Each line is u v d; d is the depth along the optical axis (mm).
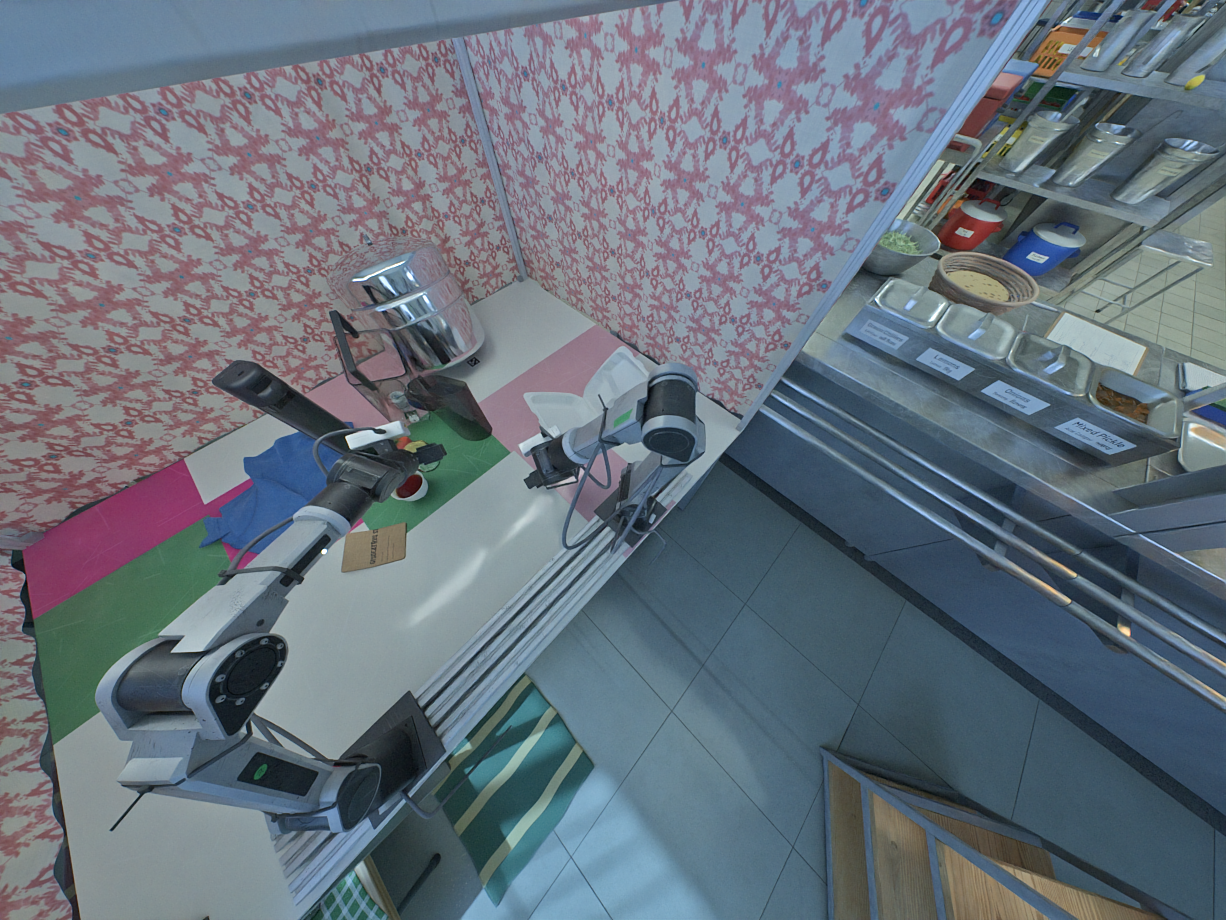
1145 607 773
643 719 1163
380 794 423
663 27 451
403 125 718
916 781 1074
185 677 247
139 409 696
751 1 379
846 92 374
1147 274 2628
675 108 501
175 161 548
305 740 536
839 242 473
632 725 1154
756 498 1598
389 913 782
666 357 927
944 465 886
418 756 498
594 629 1303
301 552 337
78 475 689
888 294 811
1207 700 563
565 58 571
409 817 1032
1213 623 703
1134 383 680
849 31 346
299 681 575
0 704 522
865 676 1238
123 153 510
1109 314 2362
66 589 644
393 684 575
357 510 402
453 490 762
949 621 1337
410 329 744
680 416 303
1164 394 662
